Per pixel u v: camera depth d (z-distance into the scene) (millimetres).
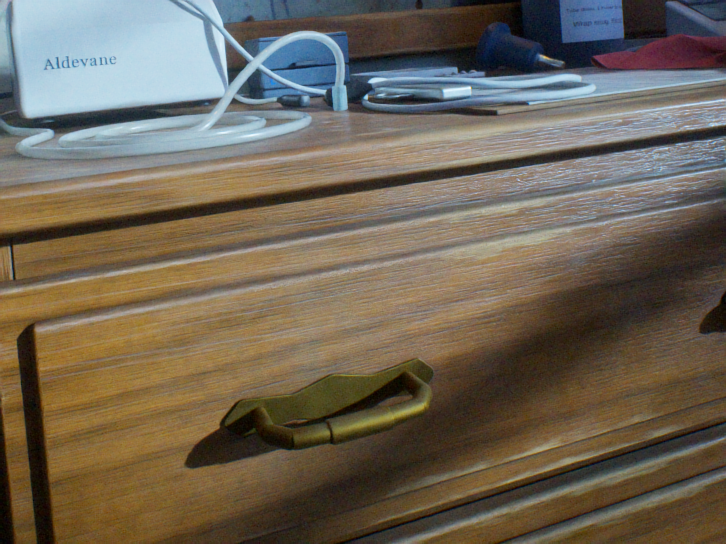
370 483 319
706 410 387
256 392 302
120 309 287
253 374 302
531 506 353
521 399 343
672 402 372
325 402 310
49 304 282
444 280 329
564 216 357
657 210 369
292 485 308
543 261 346
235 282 305
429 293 327
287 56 629
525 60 710
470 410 334
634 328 363
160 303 291
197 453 295
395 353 322
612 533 361
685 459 383
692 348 375
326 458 312
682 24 768
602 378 358
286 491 307
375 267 319
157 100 527
